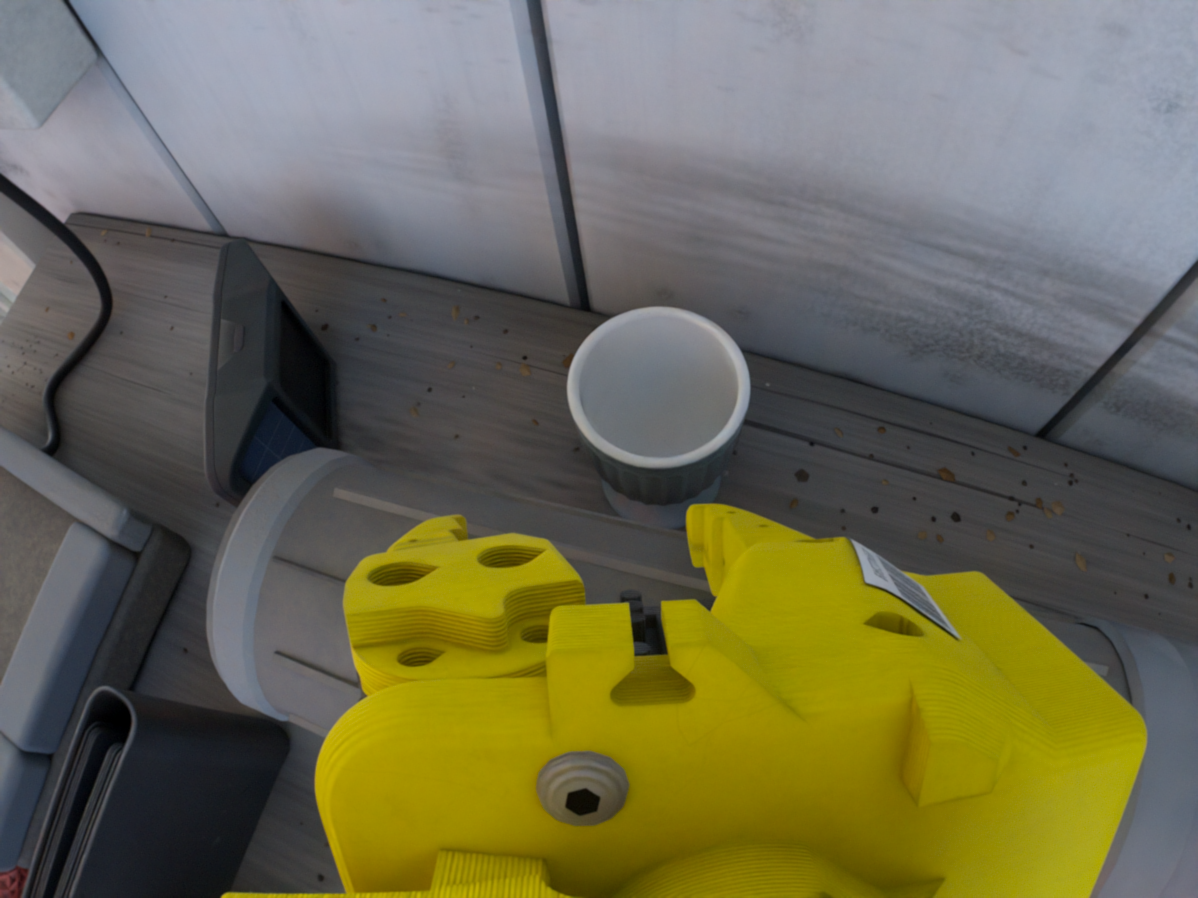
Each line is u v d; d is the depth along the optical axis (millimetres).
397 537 147
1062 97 136
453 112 204
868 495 253
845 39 145
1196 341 184
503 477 260
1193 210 146
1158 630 230
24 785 180
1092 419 240
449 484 170
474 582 62
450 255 279
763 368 272
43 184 310
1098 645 139
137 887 156
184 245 309
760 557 66
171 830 168
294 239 300
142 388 280
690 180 204
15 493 232
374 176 243
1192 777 114
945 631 60
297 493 152
